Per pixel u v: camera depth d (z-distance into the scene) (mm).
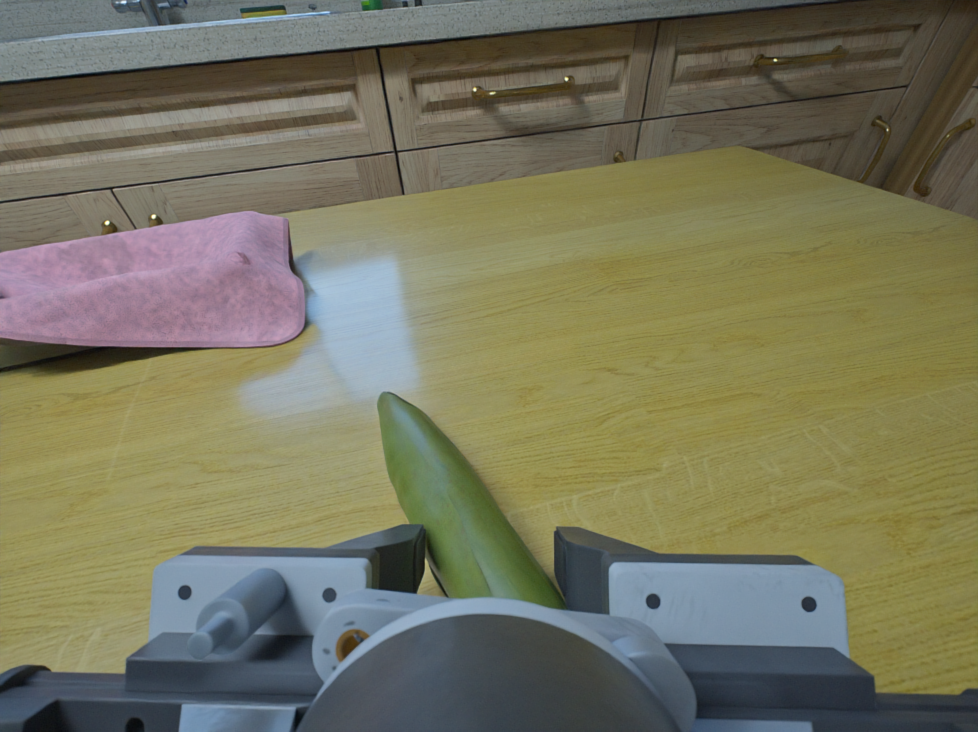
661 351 267
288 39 560
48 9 900
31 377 292
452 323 307
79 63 532
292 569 79
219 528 192
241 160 659
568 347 276
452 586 137
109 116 596
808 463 197
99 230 679
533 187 526
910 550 164
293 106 631
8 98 556
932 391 226
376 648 51
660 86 721
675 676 55
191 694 70
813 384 236
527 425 227
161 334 294
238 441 233
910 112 856
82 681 73
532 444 217
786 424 216
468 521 147
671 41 680
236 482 212
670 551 170
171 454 229
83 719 68
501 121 703
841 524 174
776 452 203
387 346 291
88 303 274
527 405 239
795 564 81
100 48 527
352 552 86
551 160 763
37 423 255
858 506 179
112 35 522
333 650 61
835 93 796
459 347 284
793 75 760
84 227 672
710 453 205
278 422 242
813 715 66
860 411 219
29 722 65
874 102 825
